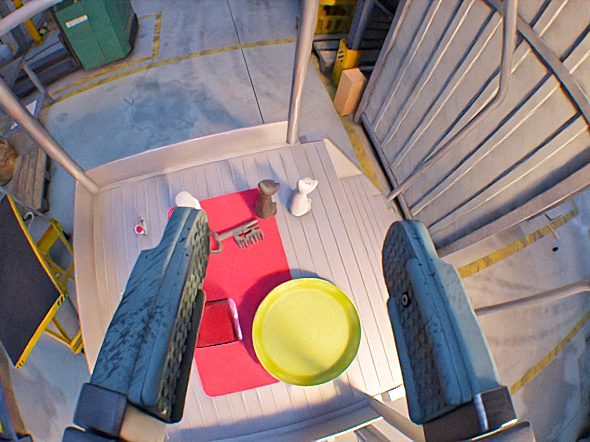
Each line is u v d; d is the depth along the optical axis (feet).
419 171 3.563
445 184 4.010
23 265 2.679
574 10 1.145
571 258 5.863
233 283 1.769
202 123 6.079
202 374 1.553
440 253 4.444
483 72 2.647
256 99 6.442
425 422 0.216
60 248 4.786
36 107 5.415
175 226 0.289
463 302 0.239
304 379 1.558
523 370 4.703
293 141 2.145
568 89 1.606
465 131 2.727
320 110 6.483
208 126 6.061
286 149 2.159
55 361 3.980
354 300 1.815
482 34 2.384
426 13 3.116
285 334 1.667
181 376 0.237
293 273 1.843
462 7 2.456
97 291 1.651
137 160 1.803
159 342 0.193
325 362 1.633
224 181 2.022
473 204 3.496
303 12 1.110
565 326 5.128
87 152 5.603
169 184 1.972
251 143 2.071
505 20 1.238
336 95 6.255
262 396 1.556
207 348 1.613
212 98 6.362
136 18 7.075
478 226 3.506
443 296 0.243
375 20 7.613
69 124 5.850
